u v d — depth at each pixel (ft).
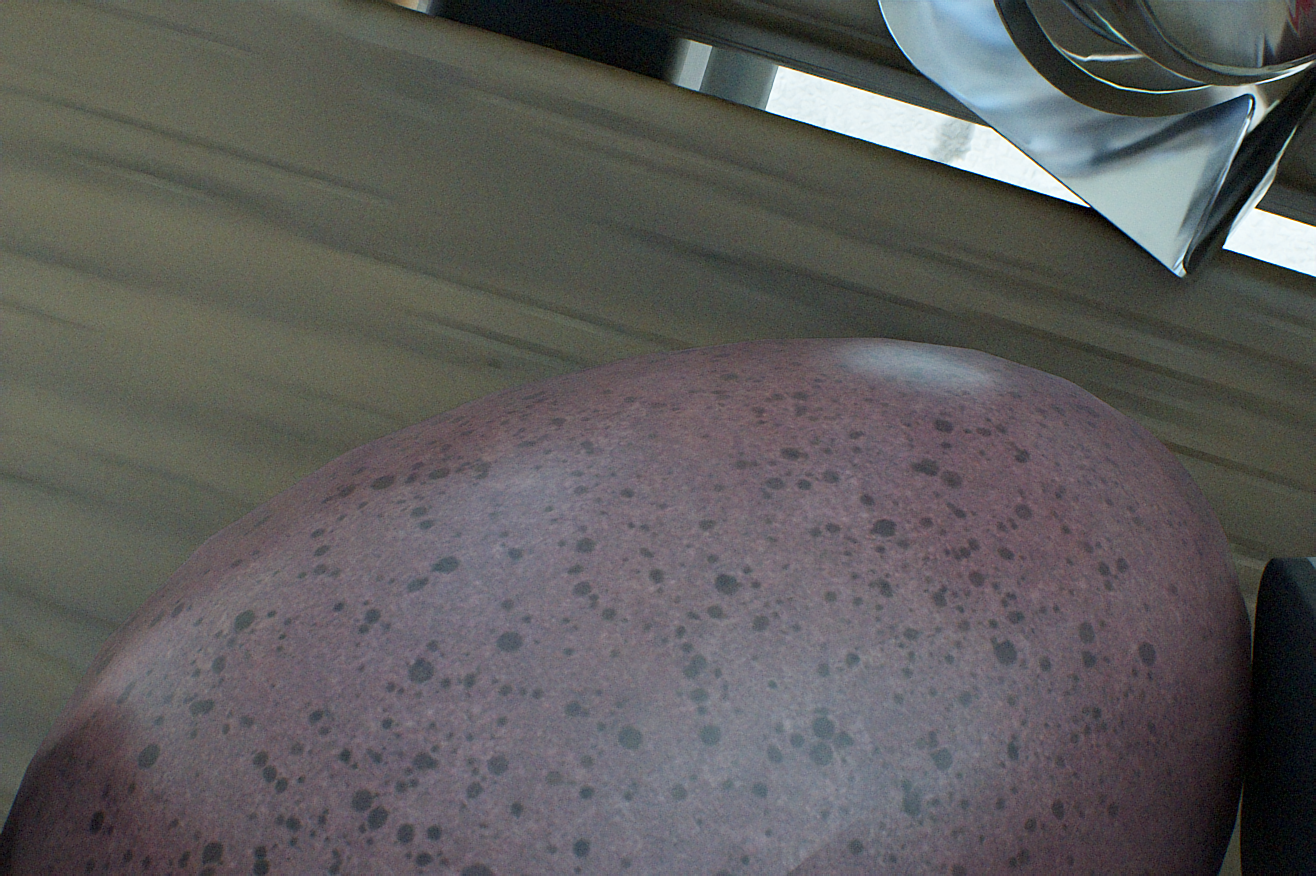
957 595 0.446
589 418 0.471
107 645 0.486
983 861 0.435
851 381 0.478
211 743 0.439
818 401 0.472
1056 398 0.491
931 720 0.435
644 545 0.443
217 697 0.444
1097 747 0.450
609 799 0.420
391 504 0.462
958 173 0.610
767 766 0.425
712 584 0.438
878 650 0.437
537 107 0.610
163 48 0.615
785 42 0.626
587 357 0.609
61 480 0.614
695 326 0.608
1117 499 0.474
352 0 0.616
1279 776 0.486
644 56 0.677
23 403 0.615
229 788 0.433
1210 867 0.482
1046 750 0.444
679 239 0.609
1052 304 0.605
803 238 0.607
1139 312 0.604
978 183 0.609
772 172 0.608
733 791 0.423
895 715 0.434
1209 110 0.602
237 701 0.441
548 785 0.421
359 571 0.450
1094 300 0.604
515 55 0.612
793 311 0.607
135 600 0.613
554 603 0.436
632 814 0.419
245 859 0.426
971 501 0.458
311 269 0.612
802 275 0.607
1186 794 0.467
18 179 0.616
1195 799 0.470
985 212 0.606
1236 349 0.603
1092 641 0.455
